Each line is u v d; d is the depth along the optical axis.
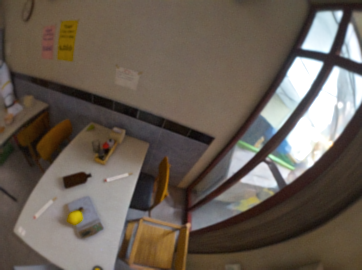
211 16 0.497
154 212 1.324
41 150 0.558
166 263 0.592
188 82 0.810
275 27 0.450
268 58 0.618
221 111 0.942
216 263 0.459
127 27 0.546
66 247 0.289
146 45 0.641
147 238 0.701
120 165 0.860
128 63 0.718
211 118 0.991
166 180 0.873
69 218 0.364
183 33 0.589
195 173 1.499
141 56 0.690
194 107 0.936
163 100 0.908
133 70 0.754
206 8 0.463
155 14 0.500
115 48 0.637
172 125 1.045
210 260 0.511
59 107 0.916
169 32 0.586
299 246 0.174
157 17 0.515
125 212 0.624
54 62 0.602
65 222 0.385
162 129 1.077
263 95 0.812
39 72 0.615
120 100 0.909
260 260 0.271
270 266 0.216
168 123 1.034
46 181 0.460
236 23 0.504
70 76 0.727
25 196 0.551
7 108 0.378
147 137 1.144
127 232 0.806
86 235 0.396
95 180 0.677
